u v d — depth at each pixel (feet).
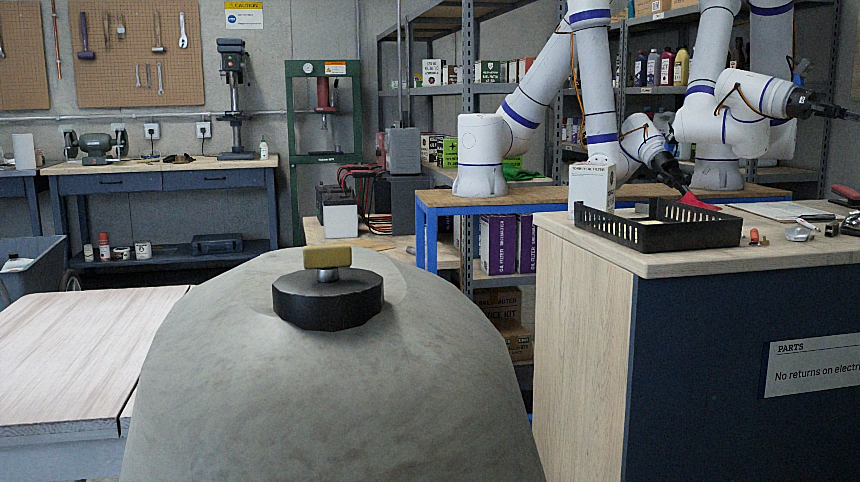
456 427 1.002
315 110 16.417
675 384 4.836
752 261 4.648
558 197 7.667
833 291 4.969
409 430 0.971
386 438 0.961
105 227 16.972
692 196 6.579
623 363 4.857
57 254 11.142
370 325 1.141
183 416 0.989
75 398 4.012
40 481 3.946
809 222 5.841
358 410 0.985
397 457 0.963
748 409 5.022
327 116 17.564
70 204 16.687
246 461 0.930
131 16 16.046
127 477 1.075
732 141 6.127
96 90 16.215
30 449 3.897
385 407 0.995
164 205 17.165
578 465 5.733
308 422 0.961
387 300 1.241
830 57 10.315
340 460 0.942
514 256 10.031
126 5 15.973
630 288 4.702
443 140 11.639
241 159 15.695
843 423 5.254
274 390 1.008
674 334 4.749
